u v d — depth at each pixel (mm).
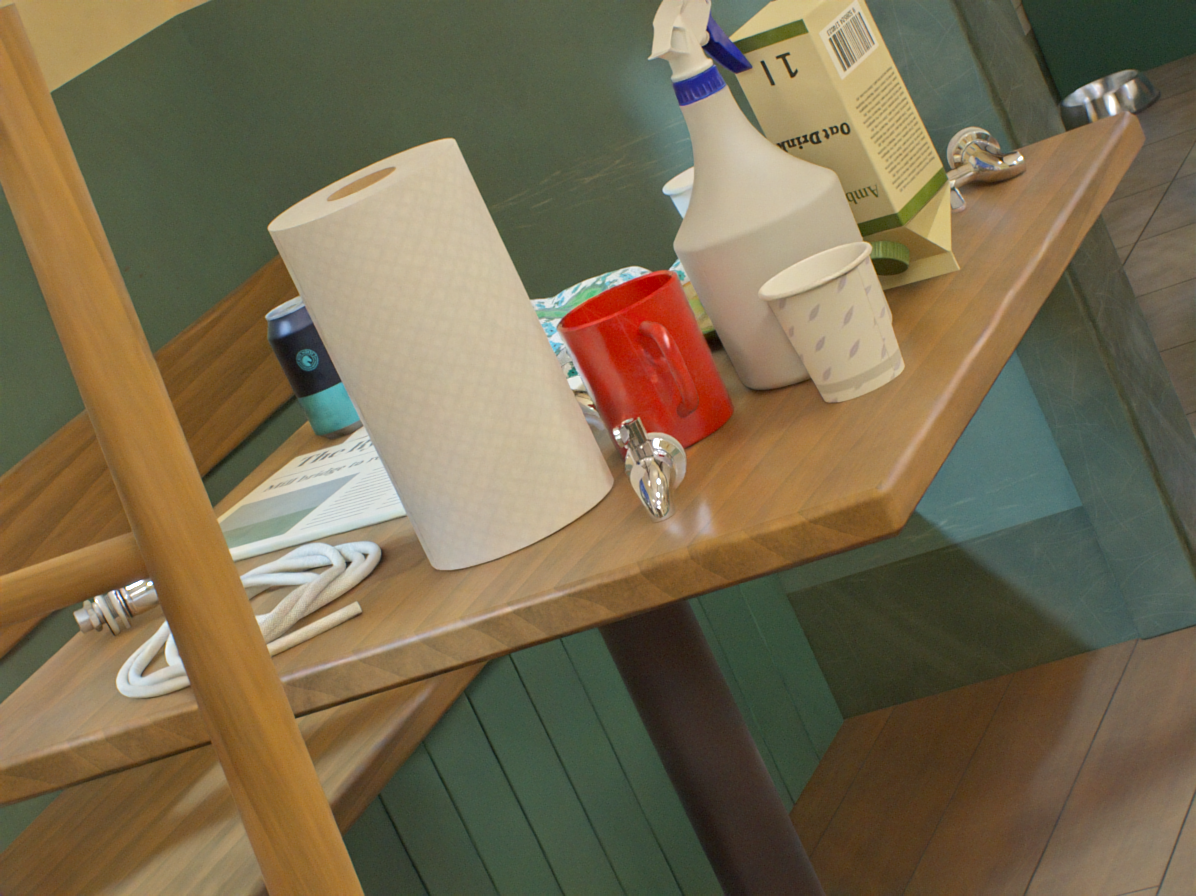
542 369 2004
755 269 2052
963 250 2215
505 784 3037
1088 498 3503
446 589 1990
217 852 2713
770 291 2012
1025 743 3425
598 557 1910
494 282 1985
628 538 1920
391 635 1949
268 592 2176
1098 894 3017
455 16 3549
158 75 3596
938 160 2176
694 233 2071
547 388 2004
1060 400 3471
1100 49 6224
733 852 2297
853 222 2086
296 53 3629
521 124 3572
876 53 2143
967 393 1942
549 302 2605
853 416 1952
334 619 2019
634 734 3279
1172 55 6182
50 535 3157
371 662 1947
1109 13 6192
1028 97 3452
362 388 1996
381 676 1949
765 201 2050
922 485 1841
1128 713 3380
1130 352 3504
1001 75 3398
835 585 3660
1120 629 3565
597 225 3588
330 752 2833
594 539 1950
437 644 1927
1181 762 3209
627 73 3508
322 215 1954
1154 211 5218
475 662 1928
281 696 1156
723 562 1843
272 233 1990
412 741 2848
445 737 2970
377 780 2783
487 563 2005
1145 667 3475
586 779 3170
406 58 3587
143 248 3476
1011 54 3444
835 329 1972
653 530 1913
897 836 3345
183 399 3416
